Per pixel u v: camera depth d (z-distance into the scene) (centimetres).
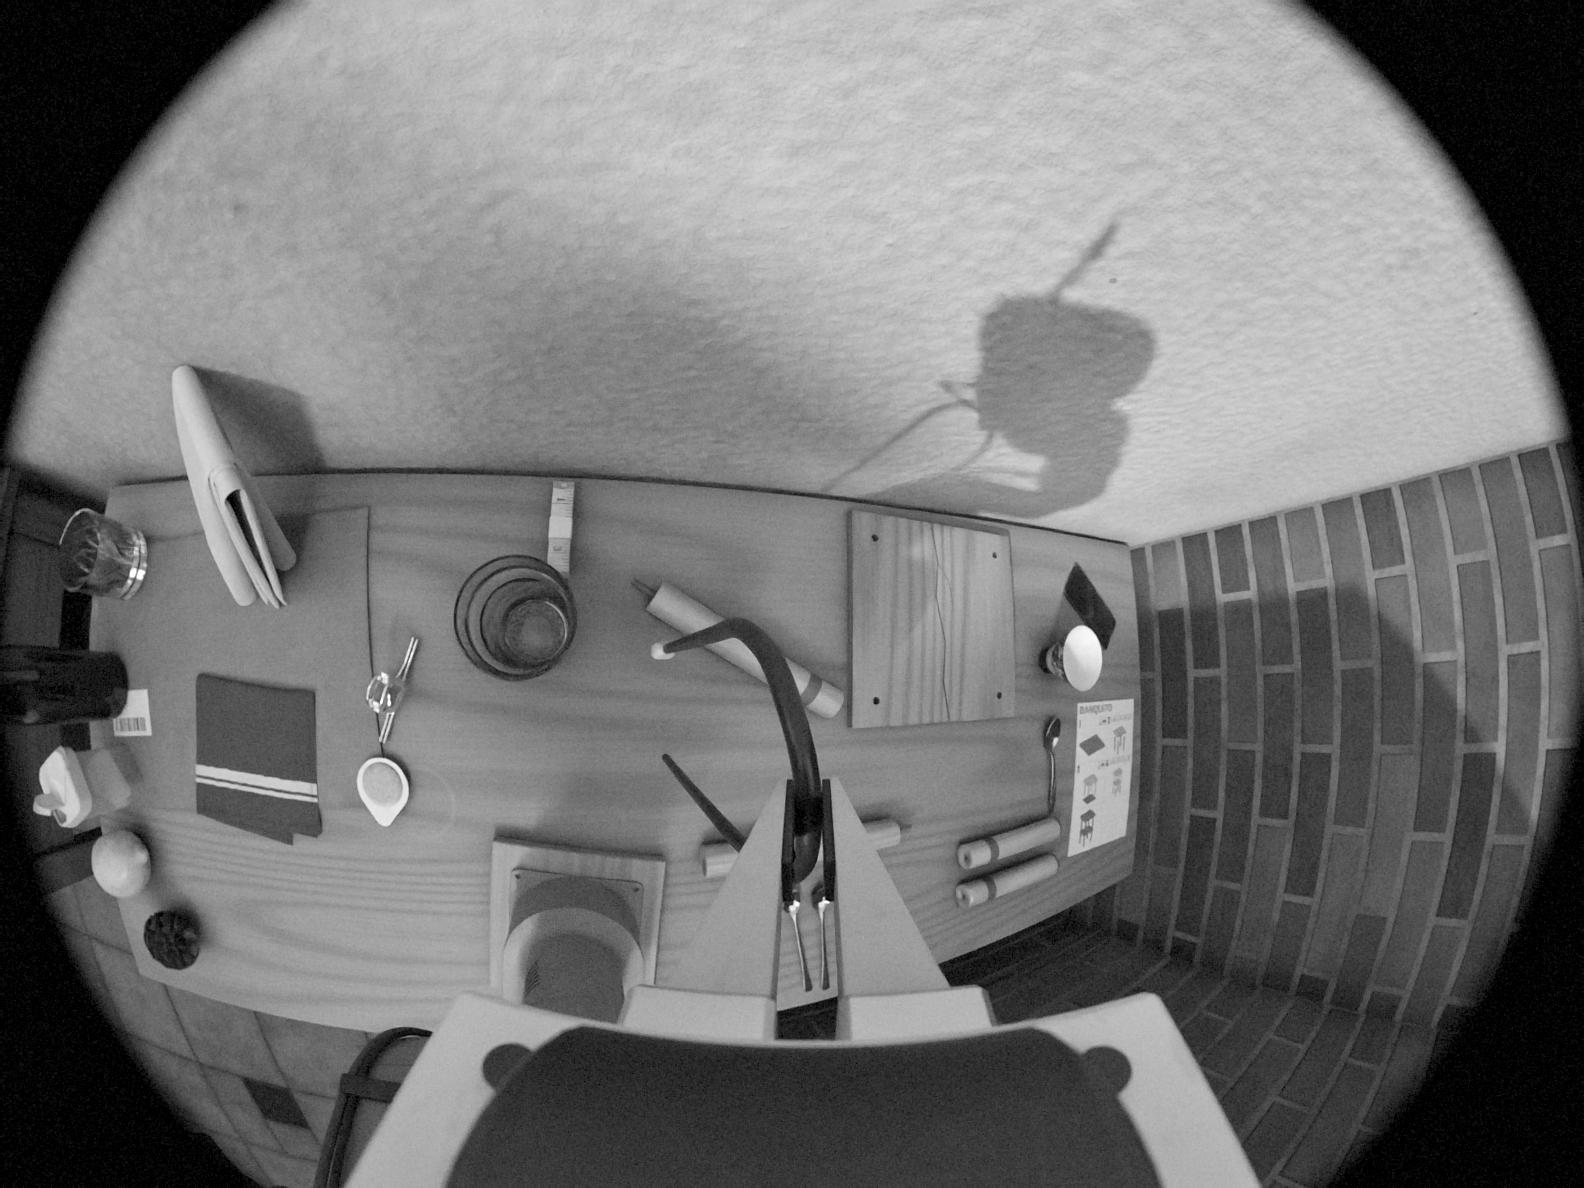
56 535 20.4
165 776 26.8
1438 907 24.5
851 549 58.2
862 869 9.1
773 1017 5.7
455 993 36.9
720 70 11.5
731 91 12.4
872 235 20.4
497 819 42.1
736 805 50.9
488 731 43.0
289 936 30.6
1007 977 72.5
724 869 46.4
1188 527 70.5
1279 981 44.6
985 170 15.7
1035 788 66.2
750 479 54.5
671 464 49.4
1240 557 64.5
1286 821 52.5
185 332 15.0
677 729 49.8
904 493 59.8
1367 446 32.0
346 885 34.8
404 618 41.1
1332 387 24.9
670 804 48.5
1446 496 30.7
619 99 12.2
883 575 59.1
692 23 9.4
